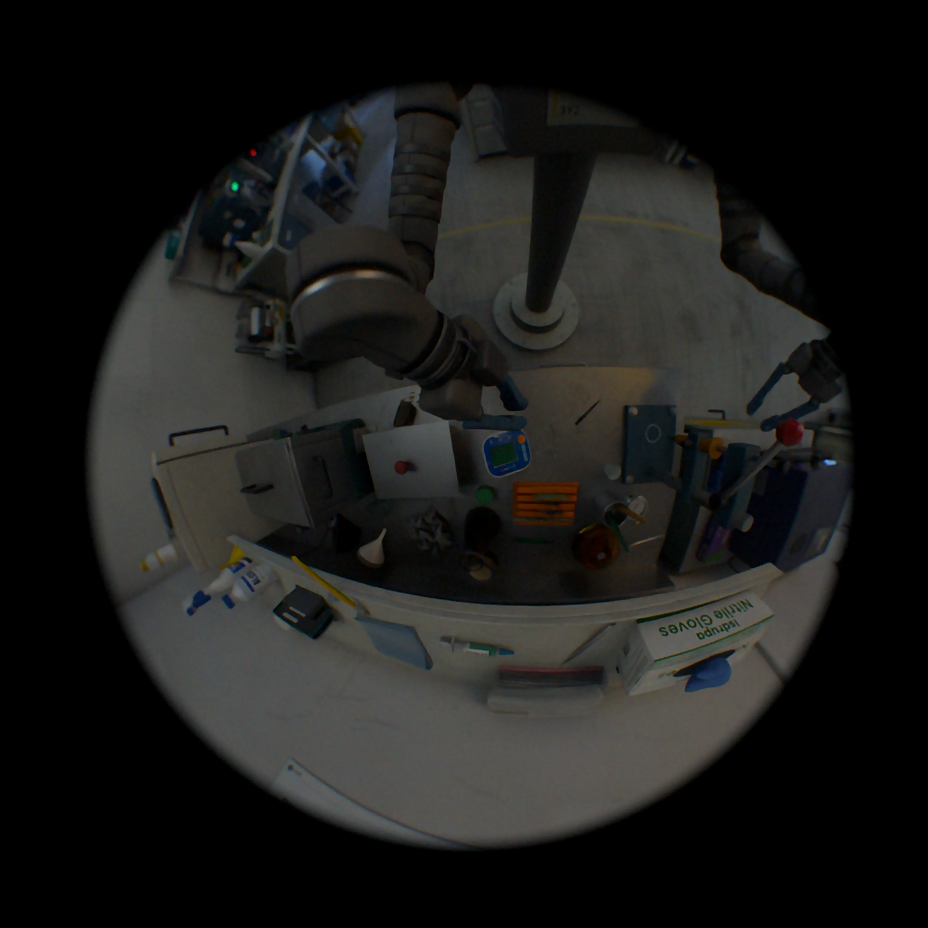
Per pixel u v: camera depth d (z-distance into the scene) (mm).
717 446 211
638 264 827
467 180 842
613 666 222
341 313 76
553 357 1149
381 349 117
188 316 479
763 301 543
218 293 606
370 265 77
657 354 977
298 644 356
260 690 206
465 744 188
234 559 385
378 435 456
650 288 859
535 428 475
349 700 250
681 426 386
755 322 635
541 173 225
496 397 475
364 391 1467
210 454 406
